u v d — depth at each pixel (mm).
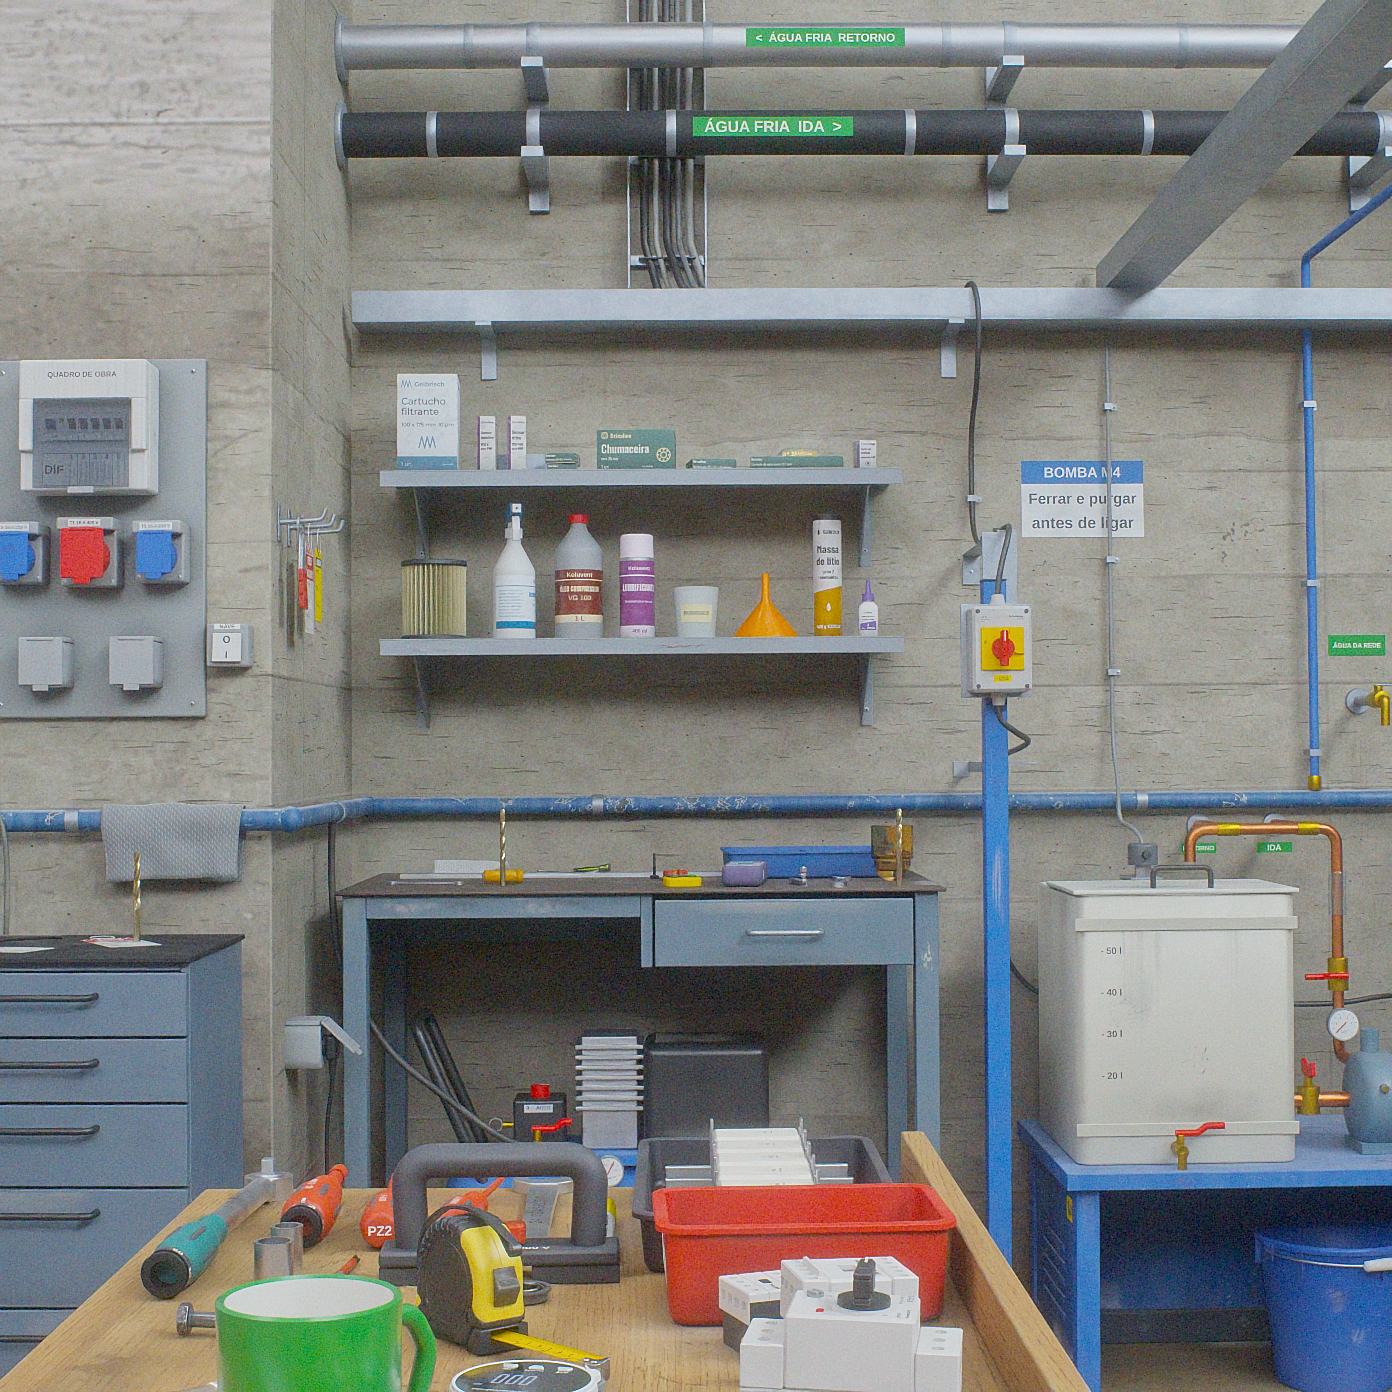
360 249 4307
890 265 4317
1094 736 4293
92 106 3455
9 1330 2942
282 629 3531
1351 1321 3768
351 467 4294
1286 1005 3743
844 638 4033
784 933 3634
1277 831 4052
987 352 4314
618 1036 3880
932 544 4301
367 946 3695
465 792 4277
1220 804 4243
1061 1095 3888
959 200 4322
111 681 3346
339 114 4085
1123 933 3743
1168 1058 3737
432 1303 1237
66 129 3453
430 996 4265
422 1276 1245
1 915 3416
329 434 4023
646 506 4297
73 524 3343
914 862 4282
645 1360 1191
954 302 4180
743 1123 3826
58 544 3414
